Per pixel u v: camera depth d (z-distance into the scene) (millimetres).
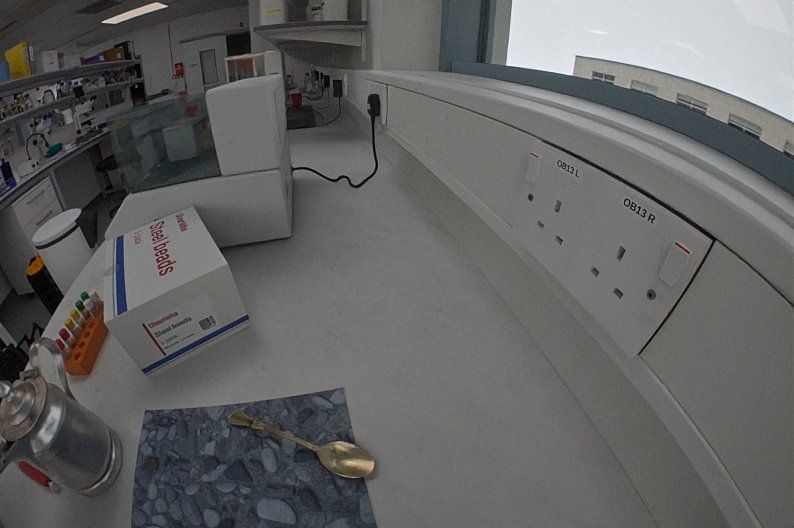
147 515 153
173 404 254
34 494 109
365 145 1019
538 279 328
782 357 60
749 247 80
